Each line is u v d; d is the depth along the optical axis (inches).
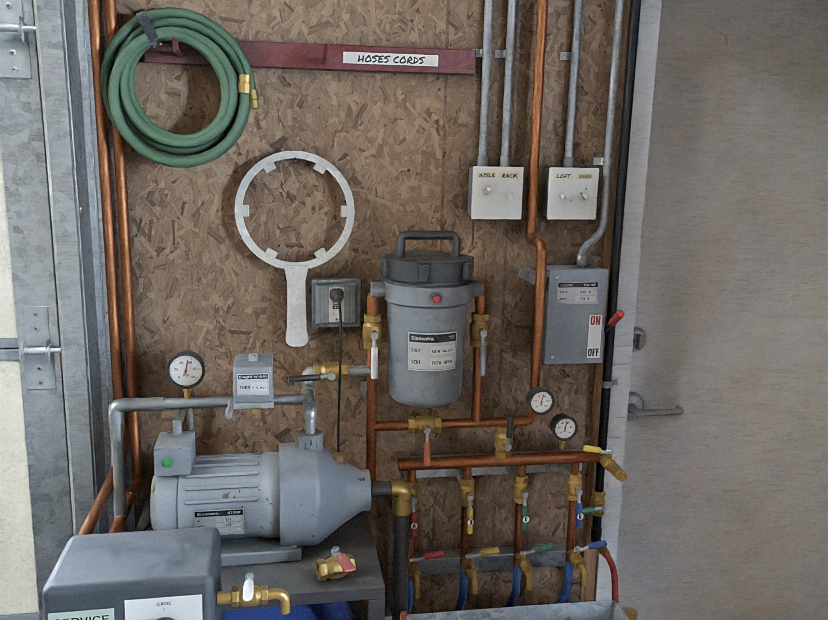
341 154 67.50
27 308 63.60
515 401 74.73
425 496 75.27
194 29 61.66
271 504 58.80
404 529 63.74
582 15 68.31
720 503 86.81
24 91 60.47
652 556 86.84
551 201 69.00
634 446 83.74
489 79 67.42
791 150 79.64
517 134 69.53
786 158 79.74
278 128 66.26
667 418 83.67
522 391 74.63
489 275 71.78
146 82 63.95
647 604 87.99
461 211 70.16
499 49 67.79
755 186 79.84
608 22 68.79
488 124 68.95
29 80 60.37
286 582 57.55
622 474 67.48
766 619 90.85
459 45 67.20
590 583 79.90
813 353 84.78
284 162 66.90
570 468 73.08
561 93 69.41
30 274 63.20
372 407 67.18
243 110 61.96
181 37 60.67
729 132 78.24
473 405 68.77
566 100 69.60
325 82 66.10
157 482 58.49
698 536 87.23
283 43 64.15
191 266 67.45
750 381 84.30
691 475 85.53
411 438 73.84
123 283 65.38
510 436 68.23
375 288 64.94
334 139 67.15
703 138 77.94
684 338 82.07
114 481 62.30
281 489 58.47
